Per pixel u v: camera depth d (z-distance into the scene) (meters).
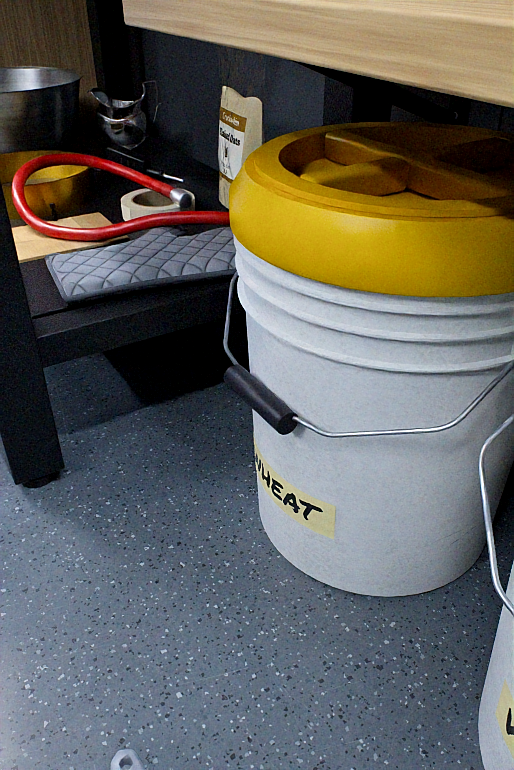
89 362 1.030
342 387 0.515
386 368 0.483
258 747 0.532
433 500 0.572
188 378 0.989
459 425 0.523
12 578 0.677
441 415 0.513
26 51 1.403
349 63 0.319
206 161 1.338
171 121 1.427
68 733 0.542
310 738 0.537
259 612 0.640
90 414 0.914
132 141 1.259
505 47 0.243
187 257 0.799
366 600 0.650
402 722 0.548
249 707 0.560
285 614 0.638
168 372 1.004
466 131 0.614
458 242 0.427
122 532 0.729
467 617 0.633
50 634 0.621
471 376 0.495
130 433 0.878
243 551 0.705
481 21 0.249
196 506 0.762
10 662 0.597
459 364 0.484
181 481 0.798
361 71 0.313
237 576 0.677
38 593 0.661
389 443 0.532
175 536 0.723
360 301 0.464
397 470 0.548
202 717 0.553
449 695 0.567
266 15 0.365
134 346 1.070
